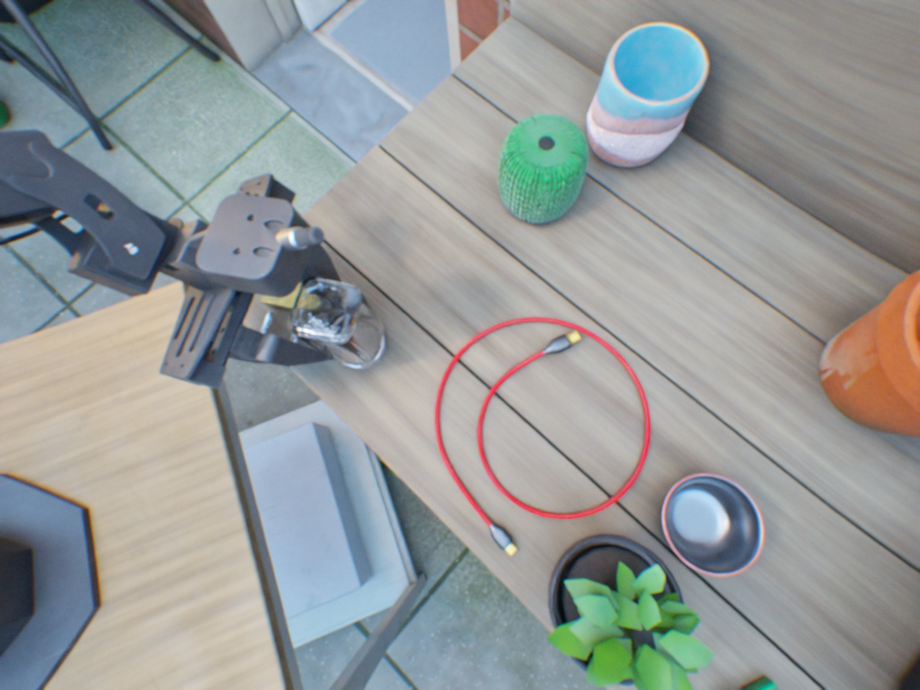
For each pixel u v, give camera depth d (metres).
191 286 0.365
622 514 0.414
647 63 0.449
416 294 0.475
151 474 0.488
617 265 0.469
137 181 1.525
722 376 0.438
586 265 0.471
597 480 0.422
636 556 0.348
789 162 0.443
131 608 0.459
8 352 0.529
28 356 0.526
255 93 1.581
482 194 0.497
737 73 0.416
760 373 0.437
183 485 0.483
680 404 0.434
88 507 0.484
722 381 0.437
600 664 0.269
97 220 0.277
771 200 0.477
